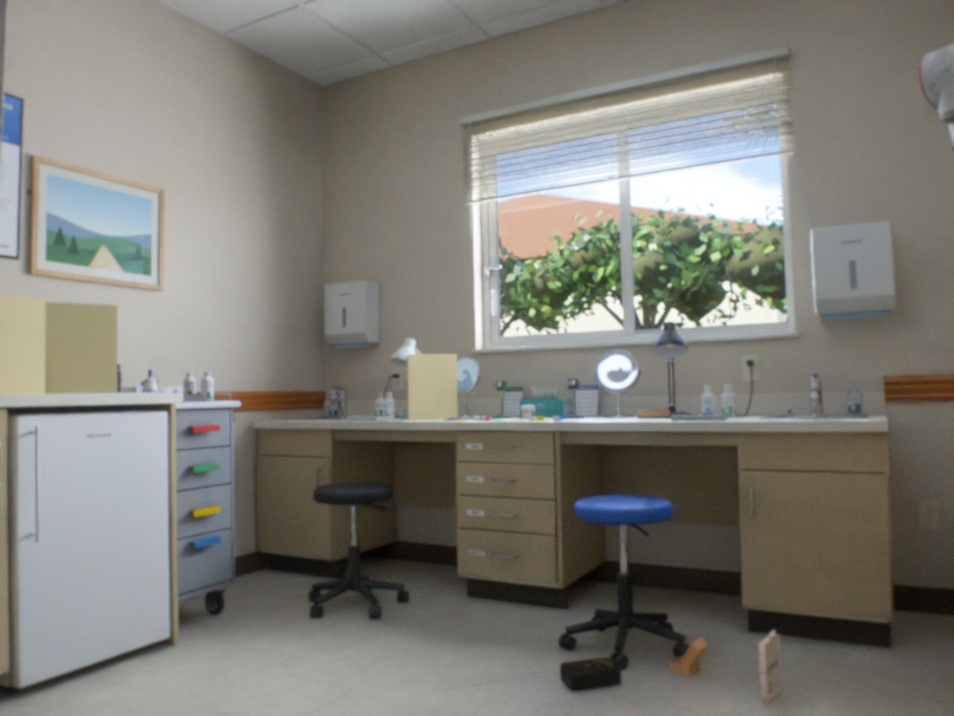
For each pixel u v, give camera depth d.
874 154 2.861
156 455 2.512
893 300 2.715
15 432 2.095
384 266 4.004
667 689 2.109
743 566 2.536
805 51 2.997
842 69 2.926
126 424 2.415
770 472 2.505
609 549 3.337
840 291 2.791
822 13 2.968
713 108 3.308
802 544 2.446
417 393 3.324
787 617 2.531
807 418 2.555
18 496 2.090
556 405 3.317
